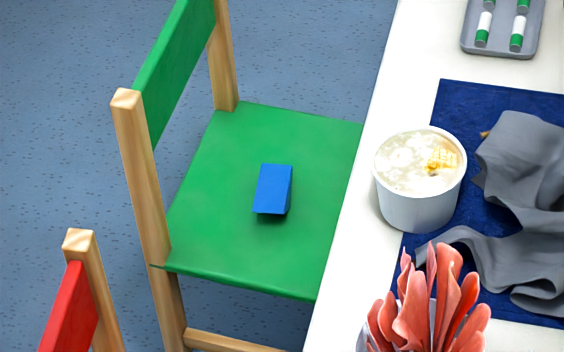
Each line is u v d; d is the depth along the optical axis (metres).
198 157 1.850
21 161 2.267
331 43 2.393
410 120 1.573
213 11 1.748
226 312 2.051
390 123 1.572
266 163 1.783
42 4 2.504
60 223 2.179
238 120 1.888
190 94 2.338
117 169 2.242
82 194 2.213
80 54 2.416
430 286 1.280
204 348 1.879
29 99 2.355
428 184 1.416
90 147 2.276
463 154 1.437
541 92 1.582
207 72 2.368
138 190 1.637
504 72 1.611
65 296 1.386
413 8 1.689
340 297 1.425
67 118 2.321
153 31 2.441
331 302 1.422
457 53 1.635
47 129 2.308
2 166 2.262
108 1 2.498
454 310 1.280
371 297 1.422
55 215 2.190
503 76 1.607
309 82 2.338
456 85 1.597
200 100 2.328
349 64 2.359
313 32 2.413
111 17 2.471
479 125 1.556
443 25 1.667
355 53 2.374
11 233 2.172
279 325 2.030
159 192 1.667
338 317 1.409
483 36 1.626
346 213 1.494
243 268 1.729
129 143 1.573
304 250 1.740
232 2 2.475
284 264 1.728
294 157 1.839
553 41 1.638
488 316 1.267
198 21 1.700
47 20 2.476
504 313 1.395
